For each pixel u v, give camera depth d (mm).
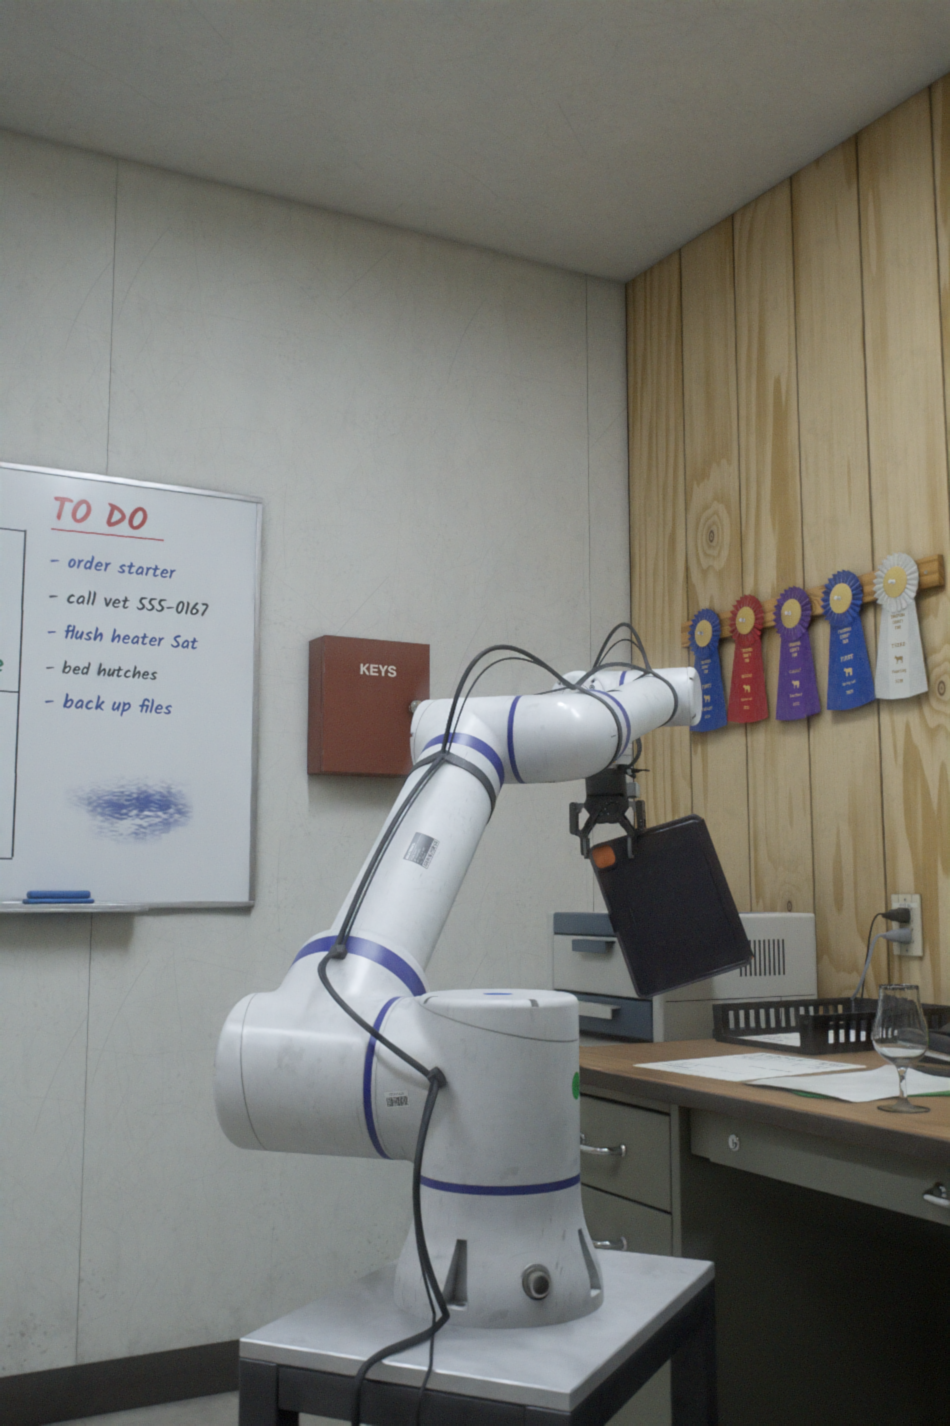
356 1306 1309
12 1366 2673
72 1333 2732
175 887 2916
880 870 2763
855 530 2883
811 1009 2791
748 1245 2023
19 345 2906
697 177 3141
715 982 2685
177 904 2909
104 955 2845
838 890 2862
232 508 3074
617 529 3586
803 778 2974
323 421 3222
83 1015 2811
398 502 3291
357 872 3132
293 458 3175
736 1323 1997
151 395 3031
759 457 3167
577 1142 1335
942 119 2744
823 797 2917
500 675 3370
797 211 3105
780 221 3154
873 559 2841
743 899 3121
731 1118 1896
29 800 2795
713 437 3321
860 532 2870
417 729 1891
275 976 3013
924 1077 1983
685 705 2351
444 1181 1297
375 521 3256
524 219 3338
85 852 2836
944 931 2613
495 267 3500
